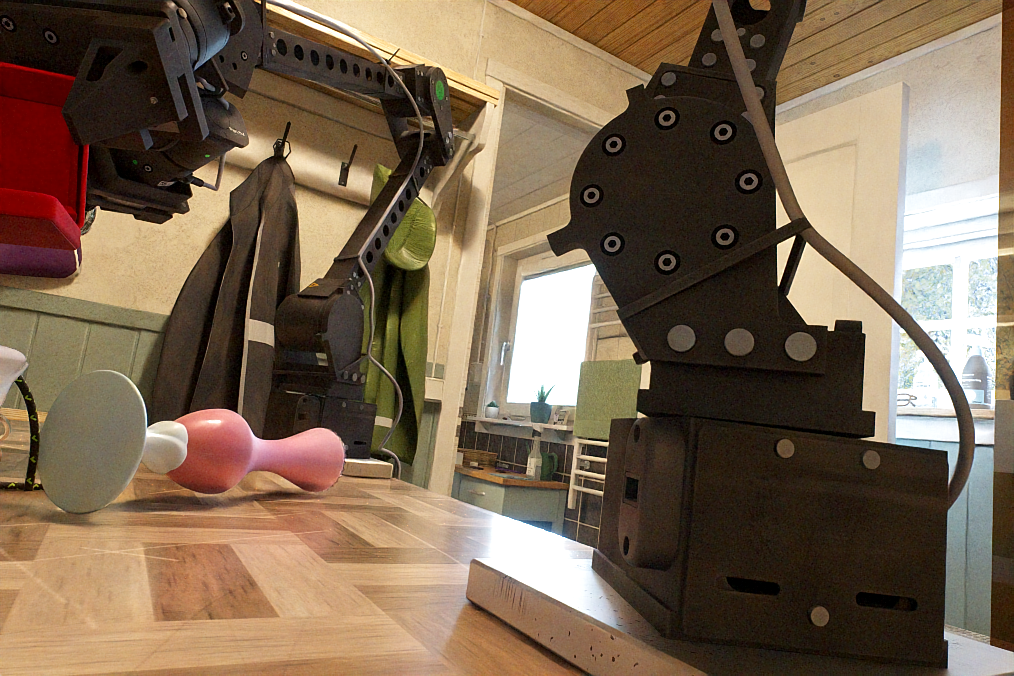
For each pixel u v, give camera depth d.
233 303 1.502
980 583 1.617
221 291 1.465
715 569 0.192
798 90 2.313
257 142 1.601
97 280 1.427
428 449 1.815
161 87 0.317
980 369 1.723
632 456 0.213
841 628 0.193
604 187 0.246
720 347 0.222
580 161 0.251
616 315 3.018
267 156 1.612
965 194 1.798
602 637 0.196
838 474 0.199
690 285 0.225
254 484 0.546
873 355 1.649
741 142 0.232
